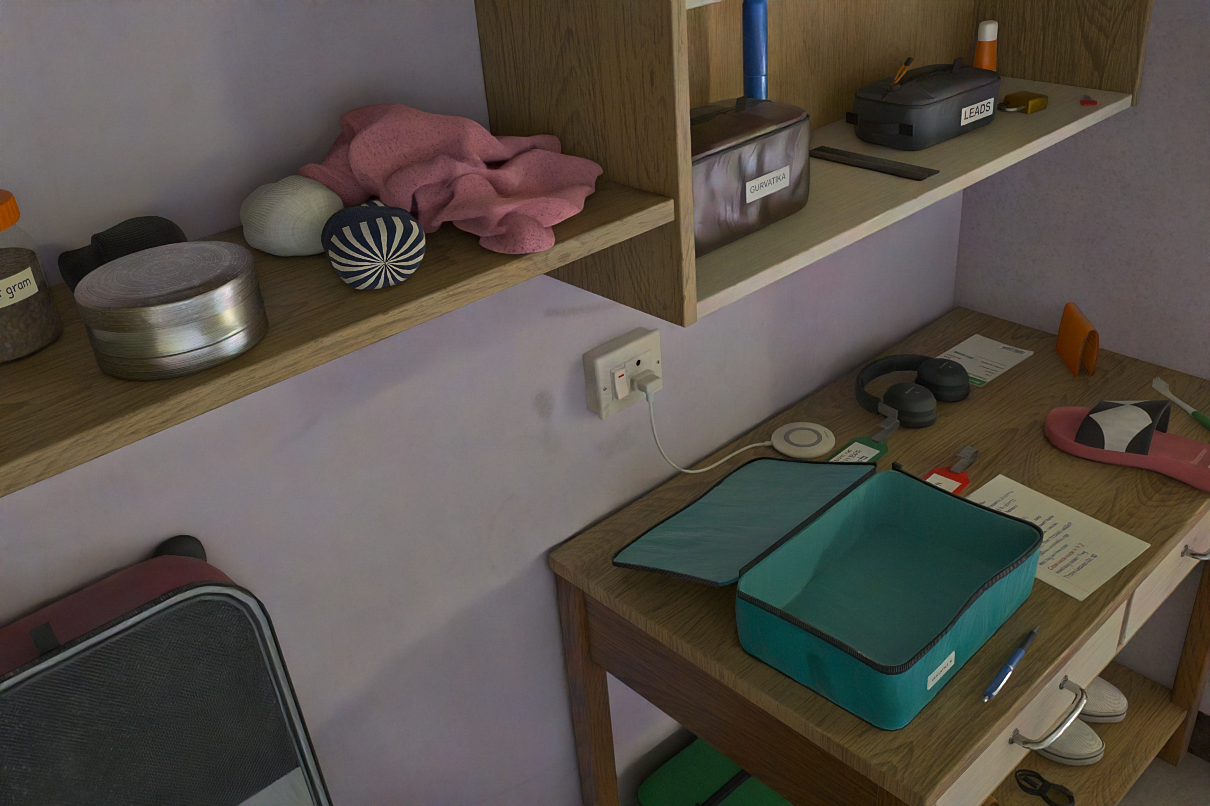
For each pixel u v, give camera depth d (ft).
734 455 5.003
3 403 2.254
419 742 4.373
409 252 2.586
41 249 2.793
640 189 3.183
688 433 4.935
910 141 4.381
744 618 3.763
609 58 3.067
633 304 3.417
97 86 2.758
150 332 2.231
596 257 3.466
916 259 5.823
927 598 4.025
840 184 4.144
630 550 4.323
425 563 4.080
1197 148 4.927
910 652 3.786
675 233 3.143
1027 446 4.885
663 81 2.943
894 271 5.707
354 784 4.197
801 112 3.728
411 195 2.817
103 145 2.815
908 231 5.676
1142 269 5.342
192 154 2.984
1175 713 5.904
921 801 3.276
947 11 5.228
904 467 4.813
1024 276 5.849
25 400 2.259
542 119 3.400
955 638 3.540
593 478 4.584
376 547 3.891
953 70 4.551
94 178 2.826
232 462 3.380
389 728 4.230
